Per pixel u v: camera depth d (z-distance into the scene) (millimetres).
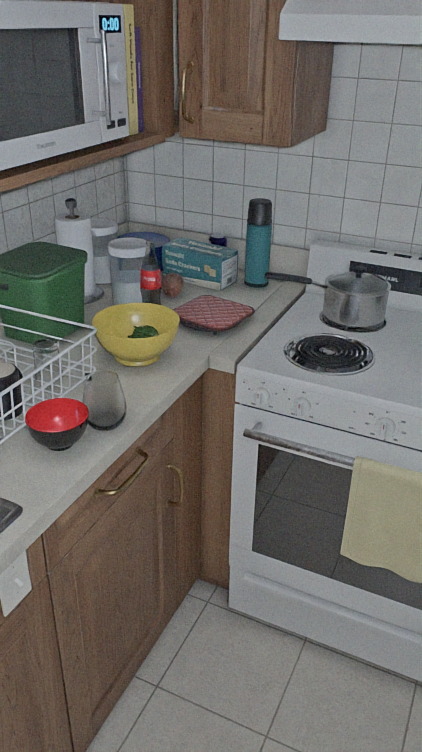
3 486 1162
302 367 1585
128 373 1531
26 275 1530
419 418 1448
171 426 1593
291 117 1585
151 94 1621
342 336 1741
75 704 1453
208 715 1757
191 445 1742
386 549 1569
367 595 1738
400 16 1274
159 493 1624
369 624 1750
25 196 1791
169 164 2124
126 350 1492
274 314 1846
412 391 1500
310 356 1625
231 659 1909
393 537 1544
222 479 1835
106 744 1684
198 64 1617
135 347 1483
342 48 1755
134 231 2280
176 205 2179
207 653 1925
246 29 1534
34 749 1337
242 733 1715
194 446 1764
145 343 1481
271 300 1935
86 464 1223
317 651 1938
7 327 1663
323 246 1950
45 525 1117
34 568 1178
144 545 1608
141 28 1559
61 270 1574
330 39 1345
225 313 1773
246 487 1754
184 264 2025
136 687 1825
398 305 1918
